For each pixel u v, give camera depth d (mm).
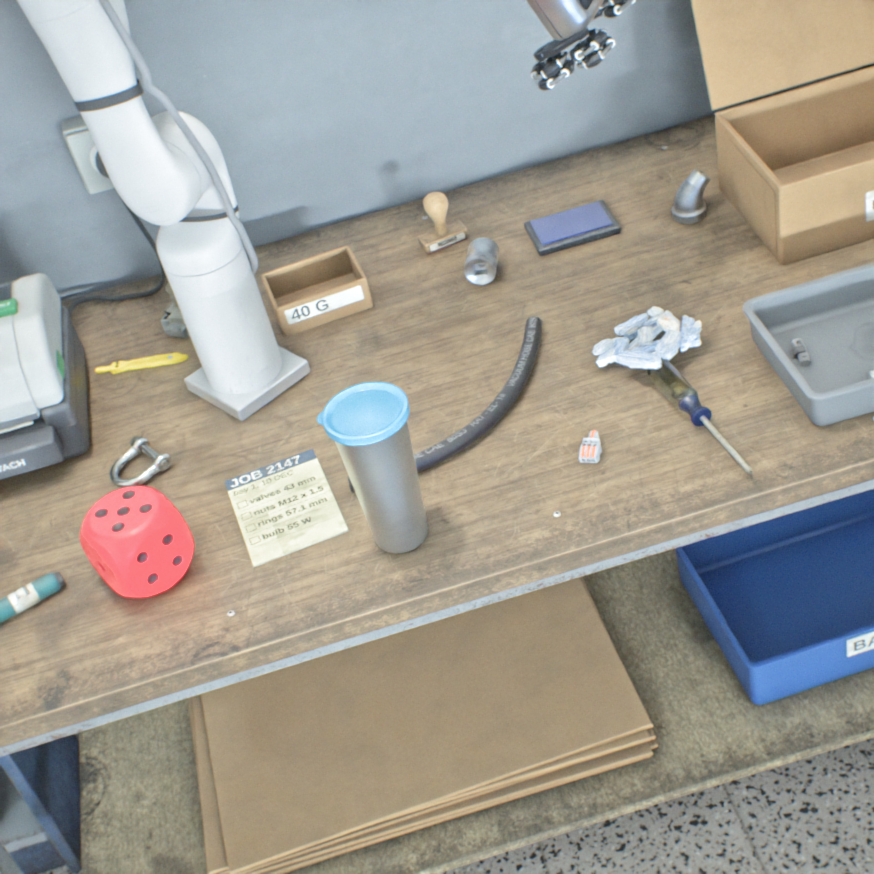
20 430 1580
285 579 1411
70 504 1565
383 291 1770
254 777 1946
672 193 1816
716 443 1443
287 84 1791
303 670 2076
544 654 2013
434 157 1905
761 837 2075
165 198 1434
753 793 2132
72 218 1839
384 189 1918
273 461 1555
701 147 1888
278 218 1908
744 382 1508
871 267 1538
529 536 1392
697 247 1714
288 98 1803
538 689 1968
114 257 1888
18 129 1748
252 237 1917
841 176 1591
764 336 1481
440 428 1544
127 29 1363
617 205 1819
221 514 1504
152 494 1409
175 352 1753
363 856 1887
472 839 1875
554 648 2018
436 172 1920
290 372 1643
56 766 2267
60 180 1802
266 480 1529
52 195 1813
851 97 1760
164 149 1408
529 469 1466
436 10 1776
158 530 1380
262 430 1601
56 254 1866
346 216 1931
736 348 1553
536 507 1421
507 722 1935
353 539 1436
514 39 1825
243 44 1746
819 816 2084
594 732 1896
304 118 1826
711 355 1552
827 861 2029
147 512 1389
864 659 1940
